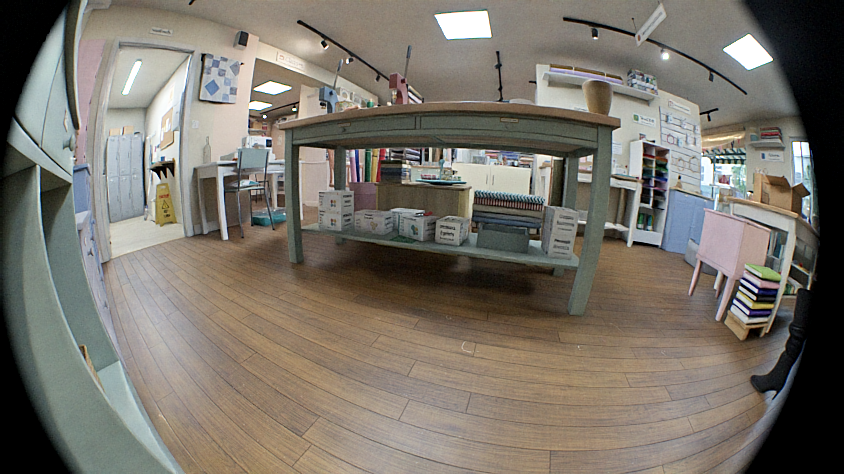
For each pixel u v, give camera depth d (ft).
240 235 7.084
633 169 7.522
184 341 2.130
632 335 2.467
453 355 2.554
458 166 10.921
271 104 17.446
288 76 10.676
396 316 3.332
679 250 6.428
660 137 6.813
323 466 1.209
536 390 1.937
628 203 8.059
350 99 14.541
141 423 0.716
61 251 0.603
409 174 6.436
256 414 1.529
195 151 6.382
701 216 5.638
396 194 6.148
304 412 1.676
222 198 6.243
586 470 0.970
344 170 6.253
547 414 1.629
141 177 10.491
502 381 2.118
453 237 4.194
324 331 2.879
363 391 2.008
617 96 7.301
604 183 2.692
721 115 4.898
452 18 6.887
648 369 1.770
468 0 5.748
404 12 6.810
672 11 2.063
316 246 6.323
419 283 4.410
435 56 10.606
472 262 5.549
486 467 1.232
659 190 6.756
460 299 3.849
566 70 7.406
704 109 5.782
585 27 5.409
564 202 4.448
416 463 1.308
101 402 0.288
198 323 2.547
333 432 1.528
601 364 2.097
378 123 3.725
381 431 1.589
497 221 5.421
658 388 1.443
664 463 0.621
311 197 13.814
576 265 3.316
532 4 5.192
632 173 7.632
